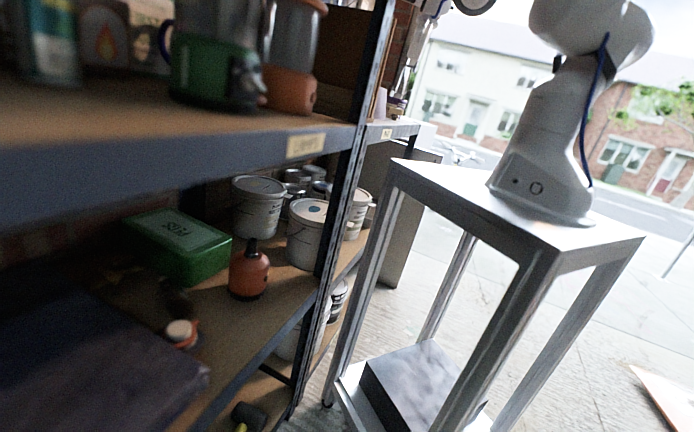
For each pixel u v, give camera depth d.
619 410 1.219
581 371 1.392
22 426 0.290
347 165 0.622
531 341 1.519
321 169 1.366
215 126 0.261
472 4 0.603
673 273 3.234
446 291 0.999
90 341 0.390
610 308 2.074
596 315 1.932
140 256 0.615
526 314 0.411
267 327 0.547
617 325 1.876
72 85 0.269
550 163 0.524
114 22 0.372
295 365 0.851
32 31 0.237
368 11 0.594
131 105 0.261
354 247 1.020
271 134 0.317
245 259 0.570
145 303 0.525
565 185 0.502
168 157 0.210
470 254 0.952
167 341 0.449
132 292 0.540
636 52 0.498
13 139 0.133
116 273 0.527
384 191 0.681
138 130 0.194
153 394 0.352
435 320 1.039
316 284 0.702
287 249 0.840
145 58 0.480
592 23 0.450
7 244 0.478
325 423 0.903
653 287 2.672
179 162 0.221
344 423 0.917
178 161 0.220
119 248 0.642
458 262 0.958
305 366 0.862
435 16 0.723
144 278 0.580
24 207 0.143
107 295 0.519
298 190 1.076
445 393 0.817
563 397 1.218
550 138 0.531
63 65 0.258
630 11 0.459
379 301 1.534
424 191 0.578
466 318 1.573
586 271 2.633
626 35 0.473
